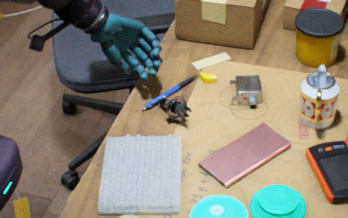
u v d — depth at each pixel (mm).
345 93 1395
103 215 1194
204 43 1534
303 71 1452
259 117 1355
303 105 1307
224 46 1525
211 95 1408
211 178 1245
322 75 1326
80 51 2187
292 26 1549
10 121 2693
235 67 1470
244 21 1470
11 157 1354
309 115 1307
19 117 2707
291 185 1224
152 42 1375
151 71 1363
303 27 1420
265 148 1278
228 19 1478
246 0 1460
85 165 2505
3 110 2742
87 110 2720
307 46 1431
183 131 1336
